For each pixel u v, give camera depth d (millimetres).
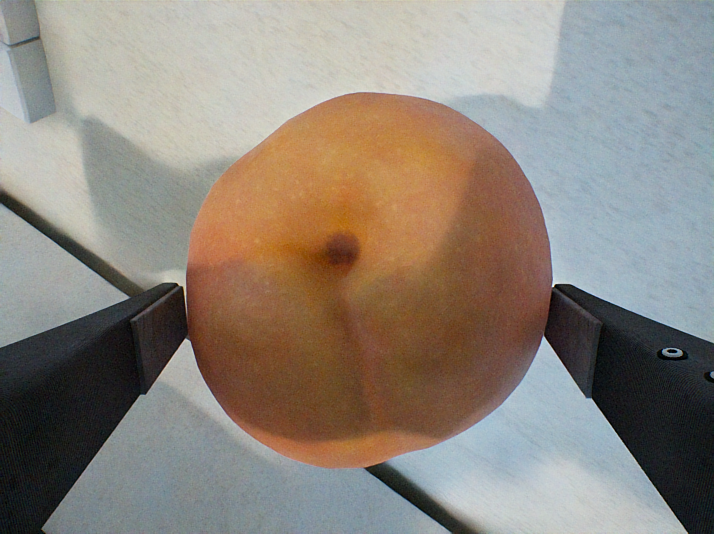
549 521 378
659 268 219
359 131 85
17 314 439
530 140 214
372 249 86
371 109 88
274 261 87
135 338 88
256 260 88
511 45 196
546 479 349
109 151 383
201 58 281
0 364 68
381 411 87
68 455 69
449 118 90
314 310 82
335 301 84
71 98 367
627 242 219
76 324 83
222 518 388
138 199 403
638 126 190
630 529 335
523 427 328
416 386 82
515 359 89
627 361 77
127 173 389
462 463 391
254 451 424
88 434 74
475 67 208
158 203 392
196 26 269
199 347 94
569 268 241
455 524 458
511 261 83
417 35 212
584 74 189
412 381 81
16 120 427
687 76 173
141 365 90
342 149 85
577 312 93
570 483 338
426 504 463
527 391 306
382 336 80
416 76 223
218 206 95
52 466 66
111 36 307
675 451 65
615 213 214
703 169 188
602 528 350
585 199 217
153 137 345
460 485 413
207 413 432
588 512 347
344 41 231
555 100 200
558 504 359
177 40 282
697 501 60
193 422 425
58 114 389
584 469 322
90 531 360
